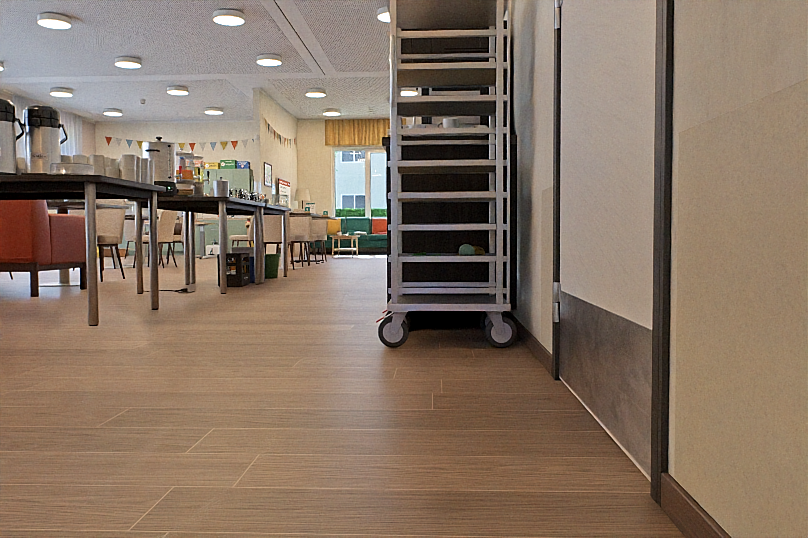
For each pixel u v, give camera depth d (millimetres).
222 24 8939
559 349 2091
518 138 3091
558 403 1813
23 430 1584
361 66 11599
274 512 1107
